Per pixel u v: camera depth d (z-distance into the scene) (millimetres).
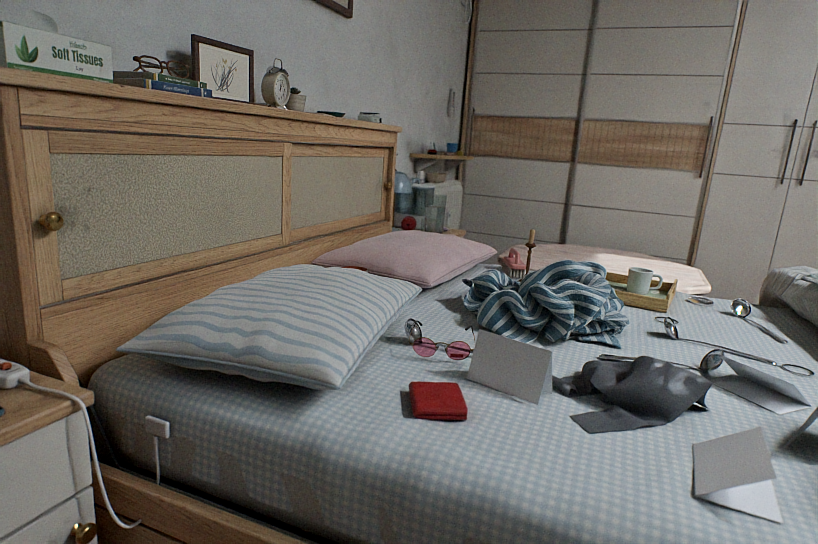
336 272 1274
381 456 794
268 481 854
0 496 738
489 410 925
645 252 3443
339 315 1037
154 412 936
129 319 1134
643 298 1628
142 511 907
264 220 1527
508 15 3508
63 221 942
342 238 1963
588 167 3474
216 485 905
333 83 2122
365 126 1965
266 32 1704
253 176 1452
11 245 902
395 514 770
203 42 1360
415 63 2852
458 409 879
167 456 938
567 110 3483
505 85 3602
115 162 1055
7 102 850
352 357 933
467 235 3914
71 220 988
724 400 1032
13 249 902
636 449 836
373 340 1060
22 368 847
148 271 1167
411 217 2569
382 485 775
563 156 3549
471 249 1902
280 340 922
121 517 937
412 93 2876
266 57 1723
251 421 873
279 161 1550
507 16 3512
